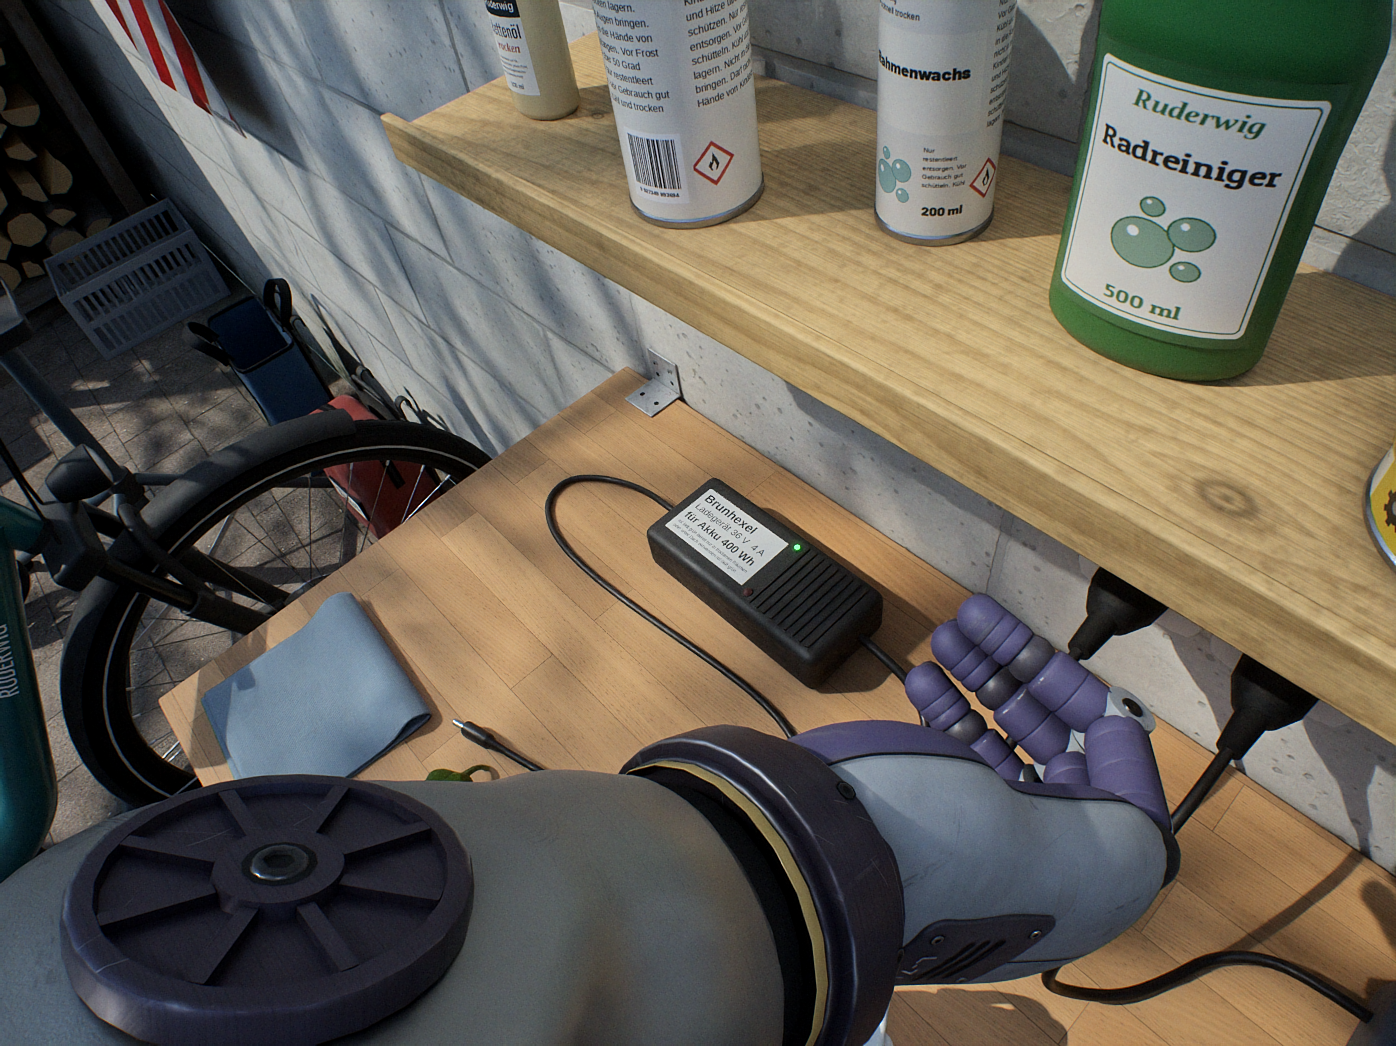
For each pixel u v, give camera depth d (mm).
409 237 1201
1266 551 264
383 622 733
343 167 1237
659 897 118
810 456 747
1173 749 574
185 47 1243
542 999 95
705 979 115
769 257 395
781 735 621
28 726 1021
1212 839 534
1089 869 187
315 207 1490
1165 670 566
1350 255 333
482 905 104
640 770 168
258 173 1668
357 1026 83
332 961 86
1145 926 508
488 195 477
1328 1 211
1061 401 315
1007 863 172
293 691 693
